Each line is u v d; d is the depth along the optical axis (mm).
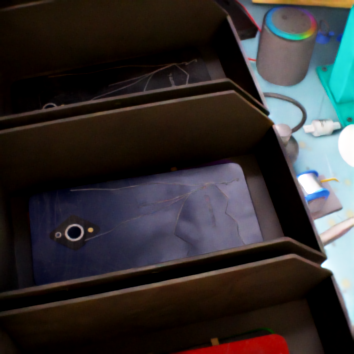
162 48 499
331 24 1160
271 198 422
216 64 496
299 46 966
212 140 418
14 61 471
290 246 327
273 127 417
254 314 374
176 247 367
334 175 955
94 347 361
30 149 379
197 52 488
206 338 365
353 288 845
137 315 334
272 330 346
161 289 308
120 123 378
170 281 306
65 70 491
